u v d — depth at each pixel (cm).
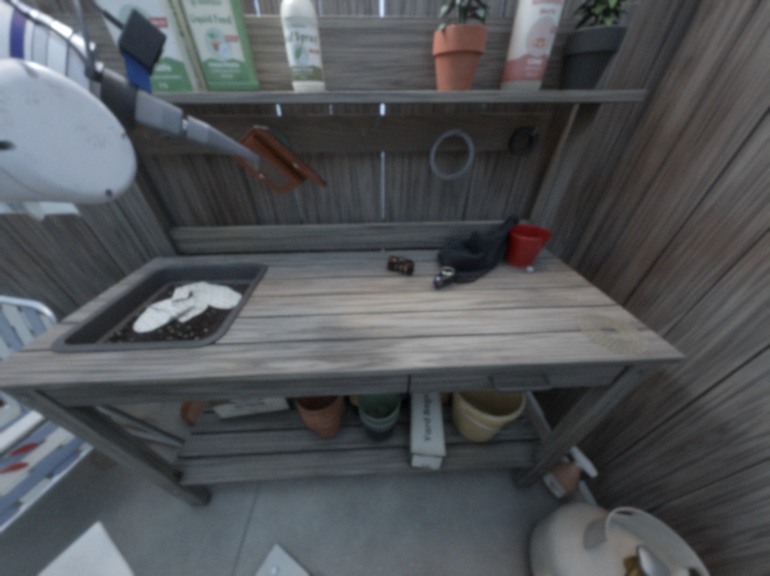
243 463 89.5
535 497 100.3
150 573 84.2
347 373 48.2
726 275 58.0
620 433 84.7
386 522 94.4
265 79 61.6
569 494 94.4
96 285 101.9
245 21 55.7
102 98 29.9
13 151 17.4
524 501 99.2
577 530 69.0
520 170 82.7
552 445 80.3
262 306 63.9
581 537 67.3
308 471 87.4
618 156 81.4
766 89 51.3
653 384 74.1
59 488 103.5
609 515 61.9
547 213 84.0
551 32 50.7
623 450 84.0
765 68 51.3
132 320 66.1
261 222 89.2
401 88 63.8
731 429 58.1
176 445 115.0
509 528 92.8
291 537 91.2
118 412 82.4
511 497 100.3
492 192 86.6
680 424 67.9
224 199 84.0
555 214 92.5
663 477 72.4
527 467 94.4
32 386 46.3
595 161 82.1
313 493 101.7
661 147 70.1
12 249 91.2
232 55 51.3
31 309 66.7
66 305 107.2
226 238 85.9
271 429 99.9
